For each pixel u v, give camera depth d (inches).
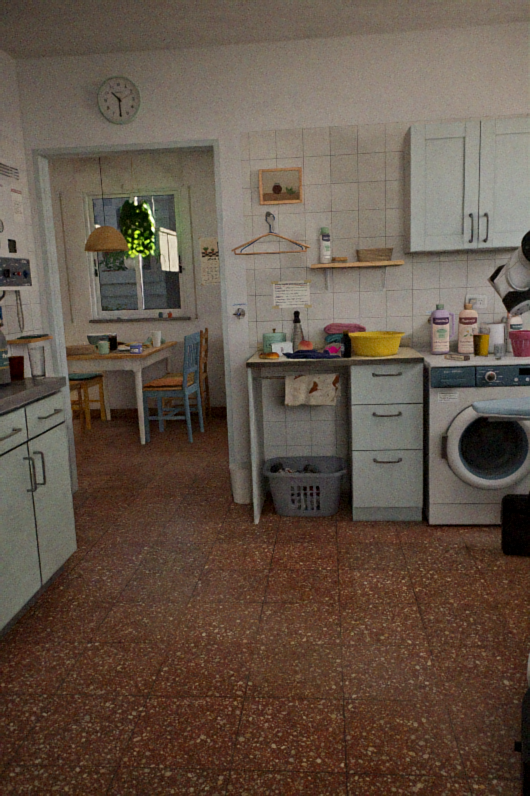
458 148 130.14
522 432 126.61
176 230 246.40
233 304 150.79
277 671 85.60
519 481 129.42
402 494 133.53
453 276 145.56
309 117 142.39
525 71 137.26
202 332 229.76
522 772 61.28
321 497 139.56
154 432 229.91
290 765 69.05
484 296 145.45
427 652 88.66
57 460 110.69
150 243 237.11
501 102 138.65
